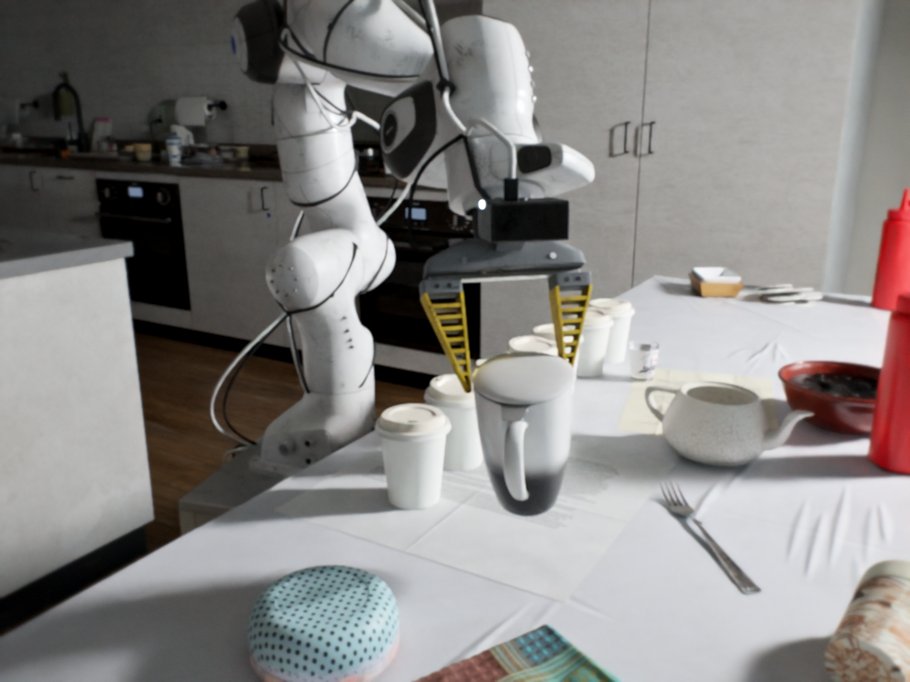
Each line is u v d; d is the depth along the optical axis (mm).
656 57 2666
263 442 1337
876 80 2950
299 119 1173
